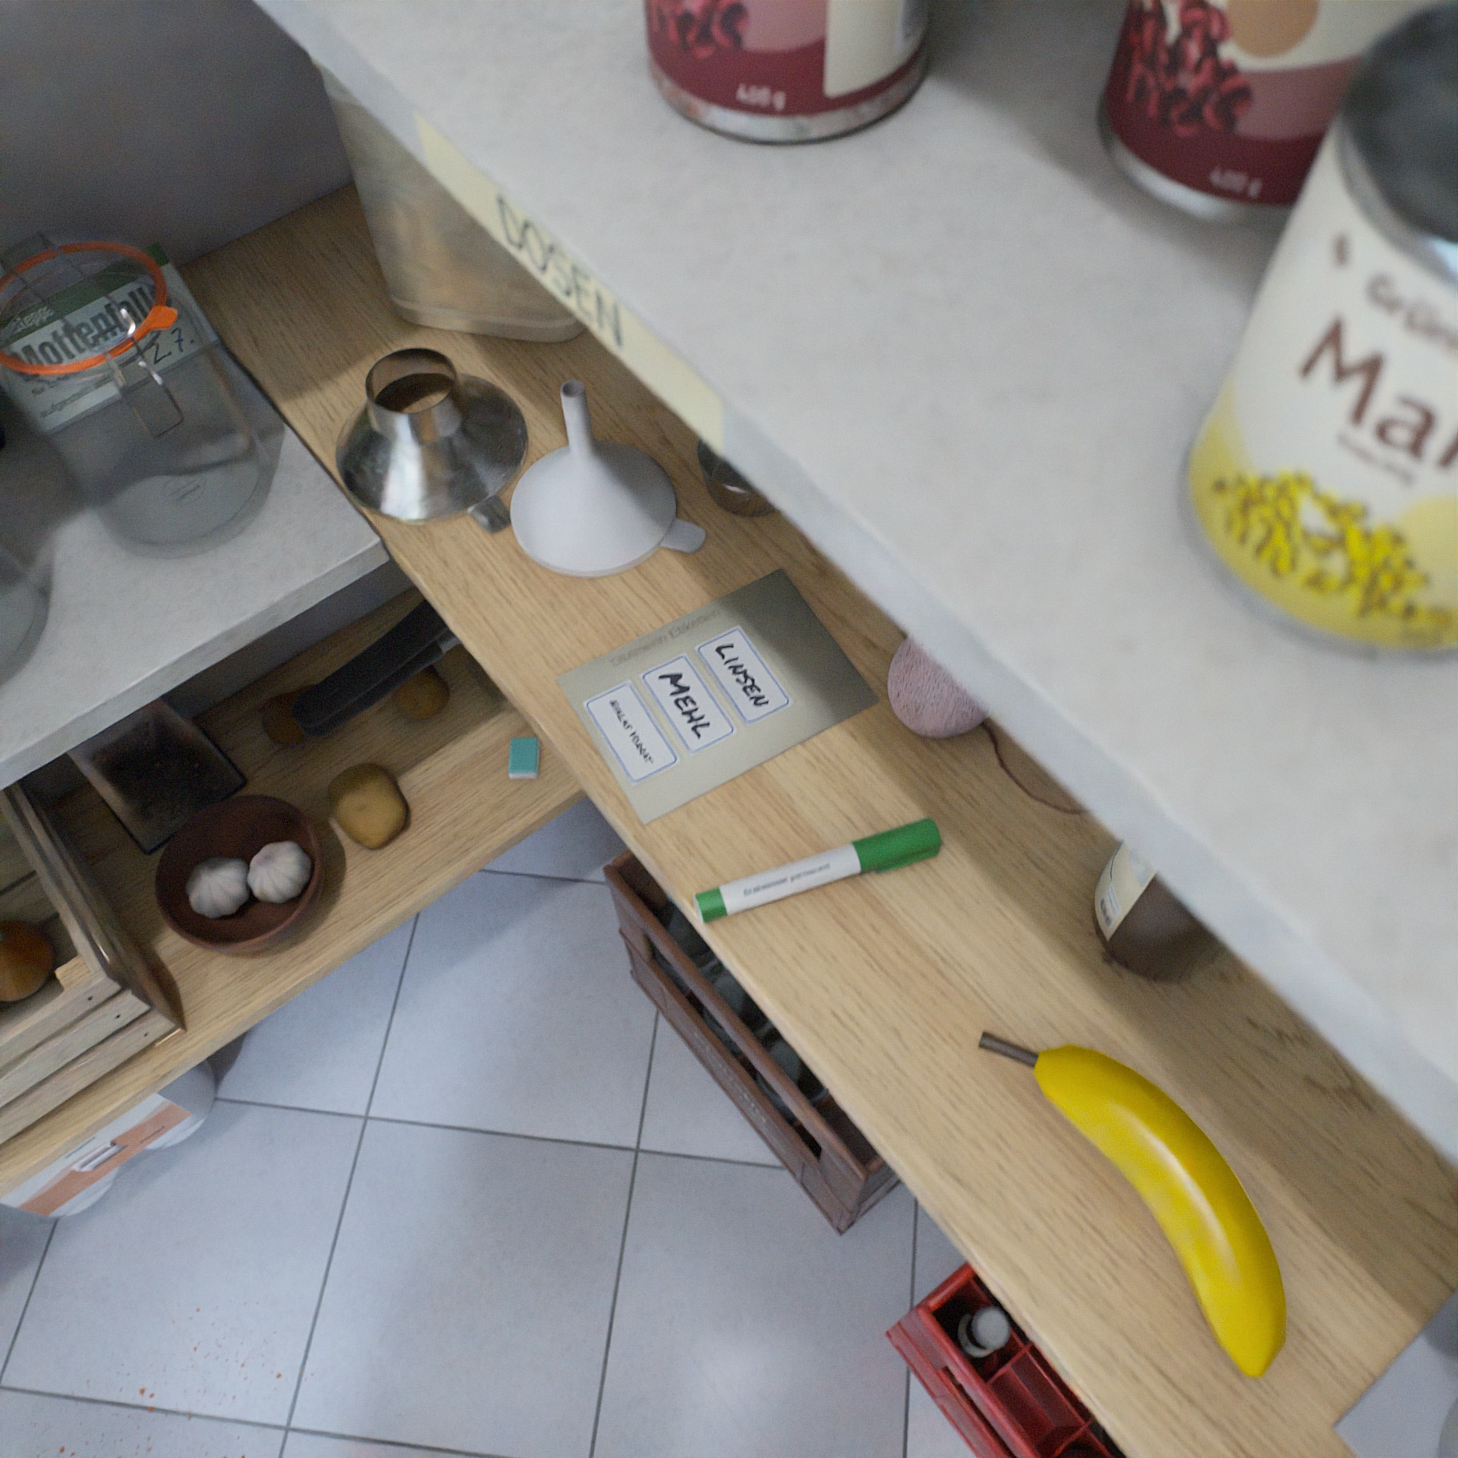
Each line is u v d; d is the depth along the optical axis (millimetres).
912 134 316
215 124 831
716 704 699
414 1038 1424
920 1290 1287
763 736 689
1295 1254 558
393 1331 1279
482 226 761
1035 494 260
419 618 1074
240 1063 1415
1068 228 299
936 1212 574
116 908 1121
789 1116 1269
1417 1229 562
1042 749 250
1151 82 287
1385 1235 561
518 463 779
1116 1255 559
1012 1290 554
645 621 728
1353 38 257
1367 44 258
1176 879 236
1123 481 261
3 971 1021
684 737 689
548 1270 1304
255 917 1105
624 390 815
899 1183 1323
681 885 649
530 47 337
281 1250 1319
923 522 257
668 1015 1386
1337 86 266
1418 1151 578
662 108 323
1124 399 272
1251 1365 520
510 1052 1414
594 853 1529
